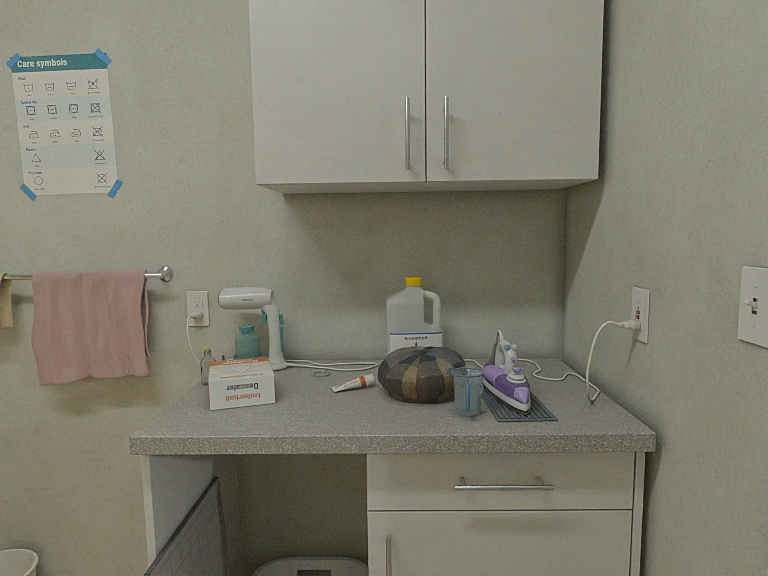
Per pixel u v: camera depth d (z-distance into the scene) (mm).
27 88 1553
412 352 1266
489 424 1063
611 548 1077
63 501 1707
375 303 1612
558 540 1077
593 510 1070
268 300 1484
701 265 882
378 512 1077
